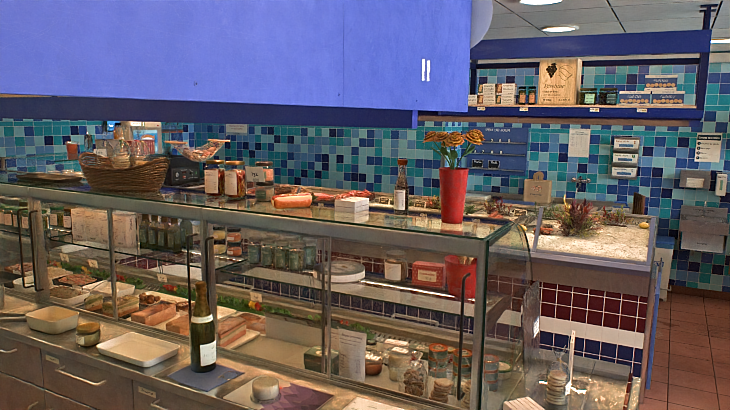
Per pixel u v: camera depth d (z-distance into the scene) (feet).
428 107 5.896
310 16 3.912
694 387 12.981
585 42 11.611
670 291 20.126
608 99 11.650
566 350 12.688
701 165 19.174
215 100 3.181
